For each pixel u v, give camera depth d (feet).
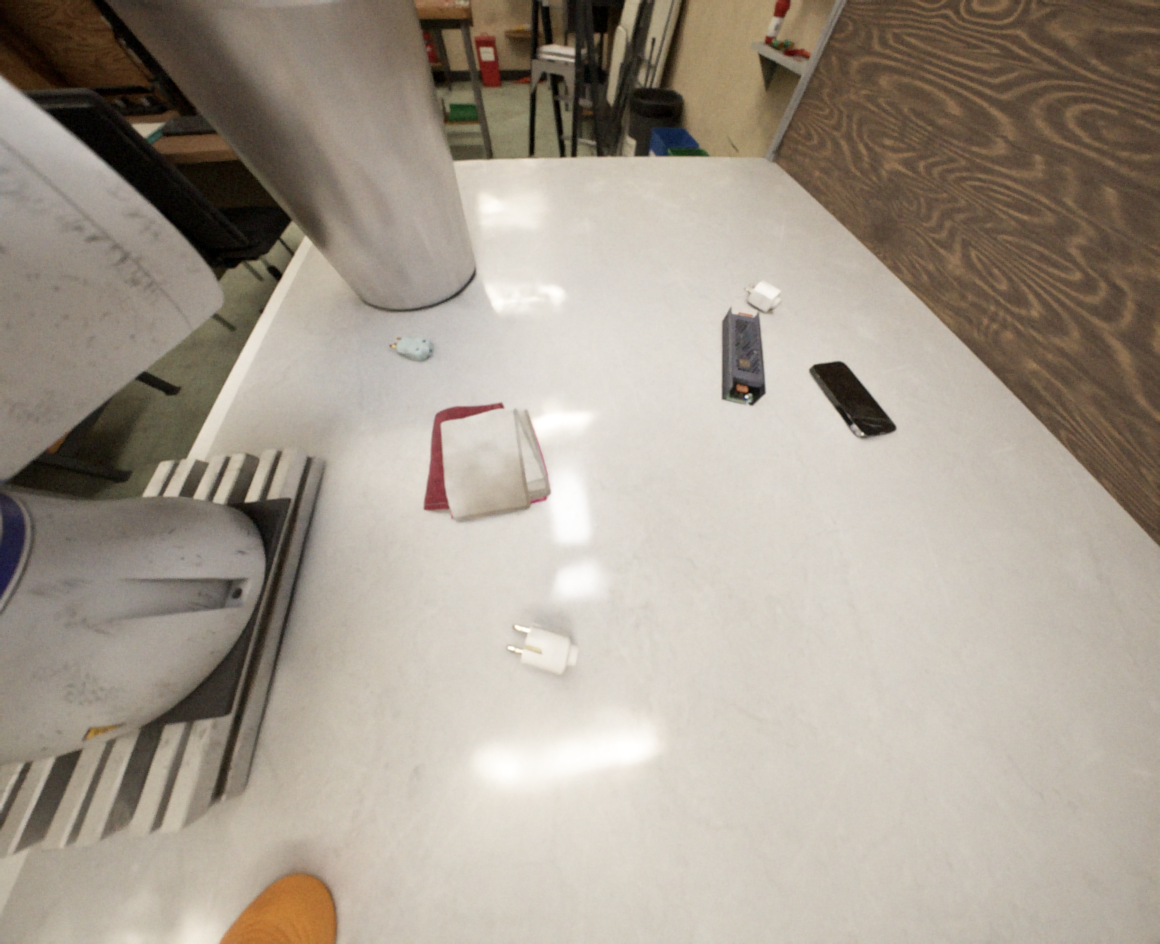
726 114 4.723
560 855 0.640
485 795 0.682
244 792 0.666
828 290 1.634
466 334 1.376
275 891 0.574
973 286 1.407
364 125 0.833
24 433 0.403
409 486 1.030
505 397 1.215
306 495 0.958
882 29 1.599
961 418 1.246
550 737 0.736
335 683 0.770
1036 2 1.098
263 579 0.739
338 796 0.670
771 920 0.600
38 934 0.552
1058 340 1.176
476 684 0.782
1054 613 0.894
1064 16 1.043
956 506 1.055
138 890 0.587
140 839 0.621
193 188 3.078
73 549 0.483
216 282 0.555
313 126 0.788
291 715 0.735
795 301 1.574
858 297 1.616
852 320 1.520
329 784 0.679
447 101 11.132
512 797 0.682
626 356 1.339
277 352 1.300
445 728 0.737
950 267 1.481
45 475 3.769
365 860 0.625
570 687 0.786
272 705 0.743
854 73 1.774
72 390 0.429
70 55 3.220
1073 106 1.058
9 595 0.408
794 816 0.677
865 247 1.872
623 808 0.679
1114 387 1.060
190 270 0.499
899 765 0.722
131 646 0.520
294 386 1.215
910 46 1.494
